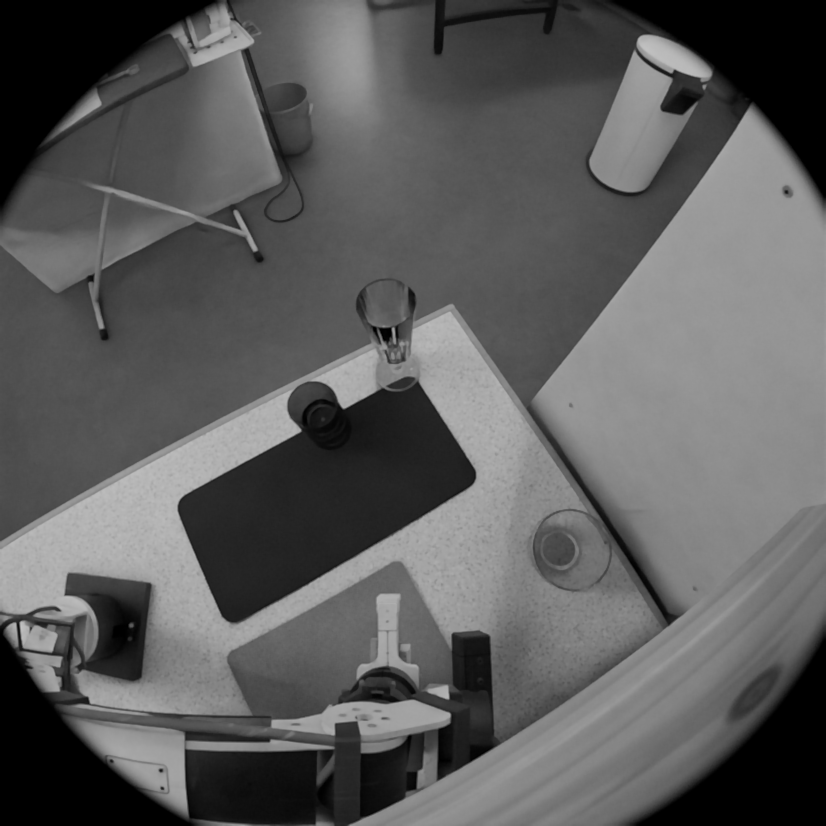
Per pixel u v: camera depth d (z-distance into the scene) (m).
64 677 0.247
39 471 1.486
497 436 0.630
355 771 0.200
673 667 0.136
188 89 1.347
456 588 0.561
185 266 1.791
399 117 2.111
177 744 0.188
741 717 0.128
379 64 2.289
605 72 2.311
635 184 1.875
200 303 1.726
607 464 0.543
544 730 0.138
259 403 0.646
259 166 1.812
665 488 0.449
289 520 0.585
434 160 1.998
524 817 0.120
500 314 1.709
